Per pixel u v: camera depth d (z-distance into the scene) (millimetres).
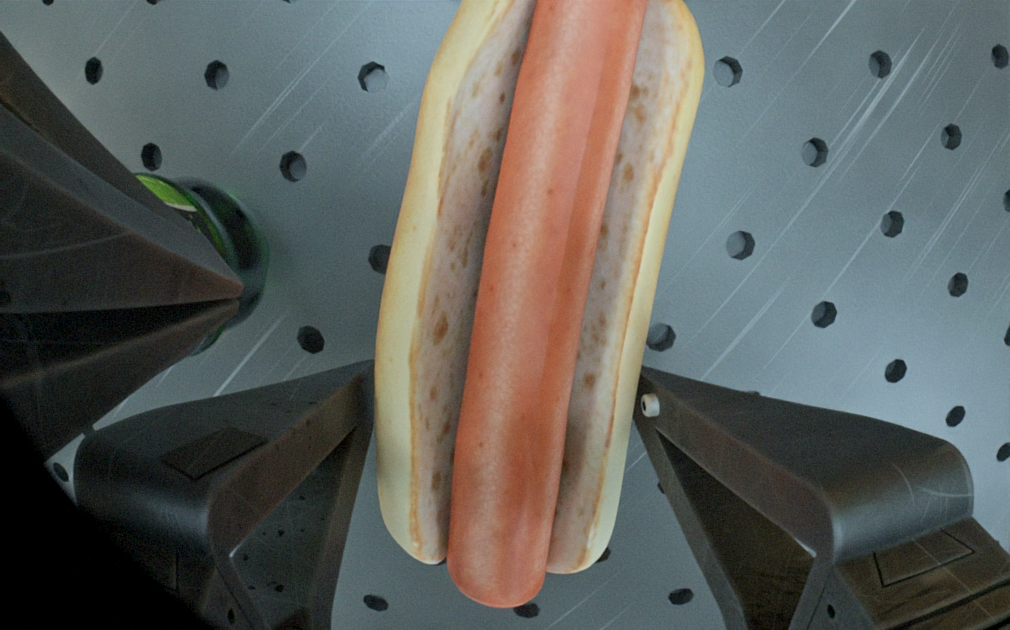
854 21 305
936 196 295
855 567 53
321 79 256
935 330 281
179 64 243
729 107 286
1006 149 308
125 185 51
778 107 290
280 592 58
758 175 282
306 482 81
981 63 314
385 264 256
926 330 281
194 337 51
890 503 58
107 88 232
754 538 85
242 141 243
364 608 199
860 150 293
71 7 234
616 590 226
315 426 78
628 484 242
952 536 55
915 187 294
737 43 292
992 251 295
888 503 58
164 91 239
